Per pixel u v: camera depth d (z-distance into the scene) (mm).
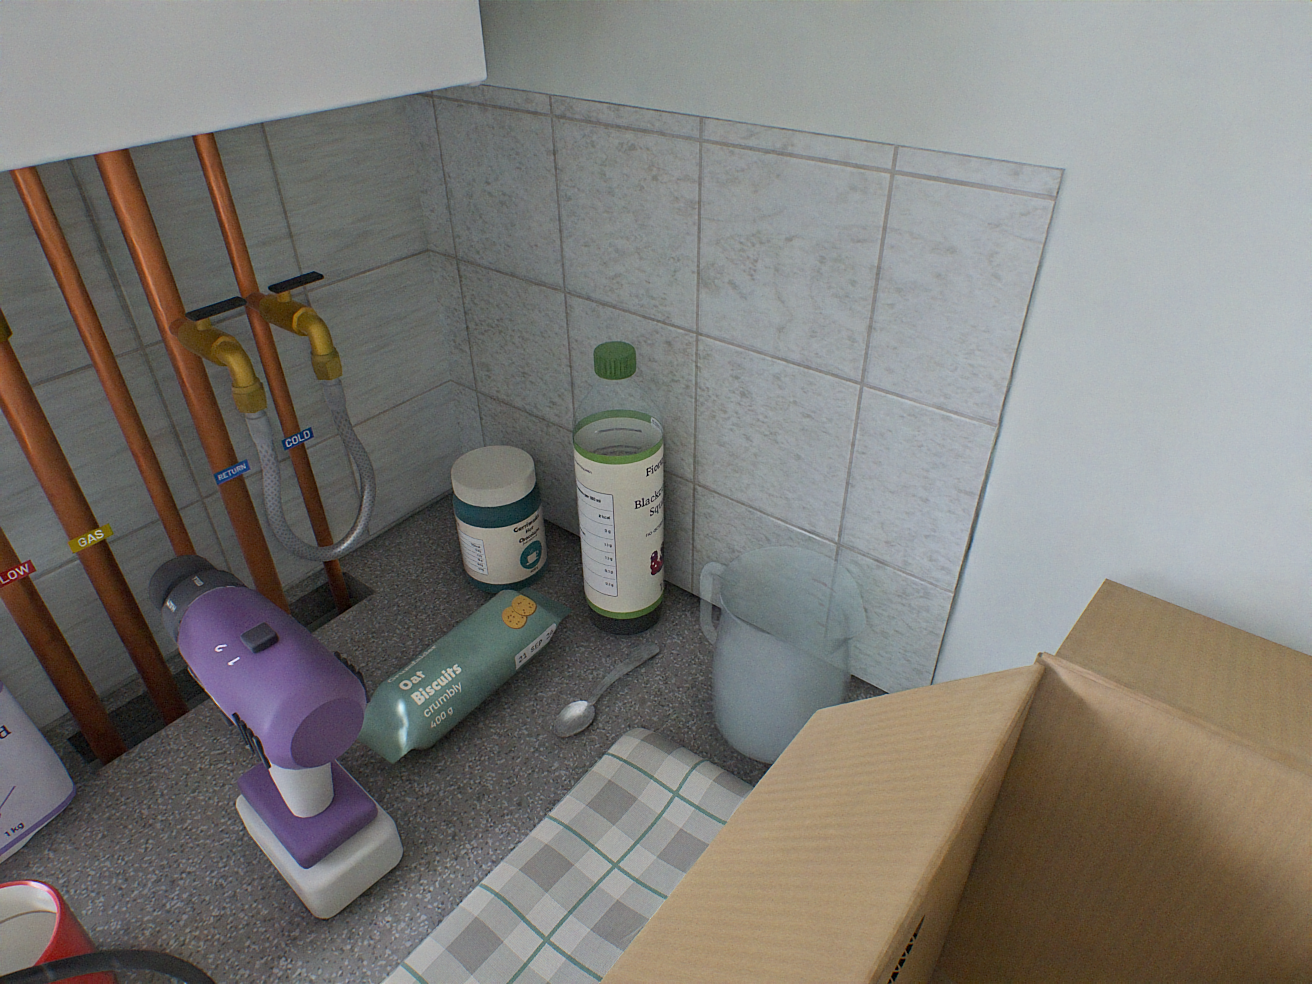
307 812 579
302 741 455
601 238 712
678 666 782
